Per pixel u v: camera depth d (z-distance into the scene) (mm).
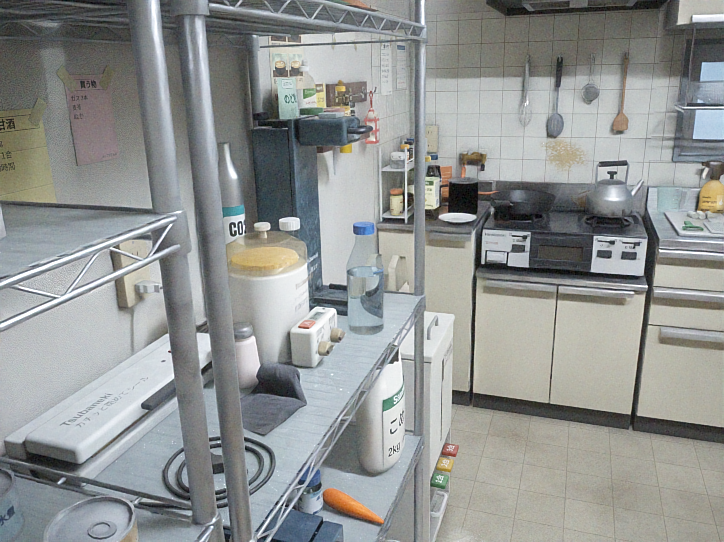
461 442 2394
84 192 1005
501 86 2699
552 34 2571
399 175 2773
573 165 2694
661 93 2499
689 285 2182
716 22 2077
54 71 928
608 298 2290
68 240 981
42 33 902
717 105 2249
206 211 582
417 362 1501
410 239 2486
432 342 1673
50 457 809
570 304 2345
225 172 1252
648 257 2409
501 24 2626
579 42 2545
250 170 1513
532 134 2714
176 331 555
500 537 1902
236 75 1418
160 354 1041
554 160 2714
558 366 2433
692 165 2537
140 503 763
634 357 2321
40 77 905
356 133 1243
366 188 2357
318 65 1848
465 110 2781
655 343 2280
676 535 1884
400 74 2662
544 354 2438
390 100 2558
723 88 2360
